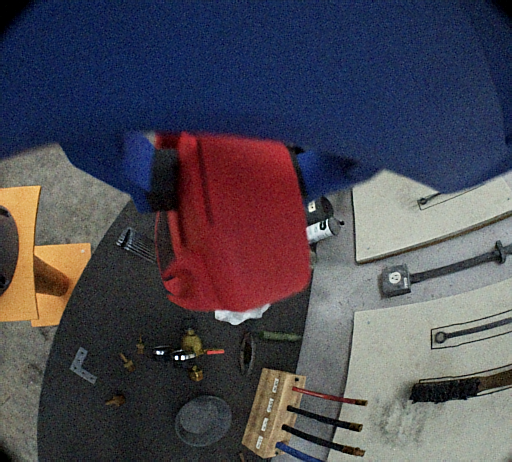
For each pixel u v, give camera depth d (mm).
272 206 53
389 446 228
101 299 308
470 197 384
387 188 700
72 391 189
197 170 51
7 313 155
